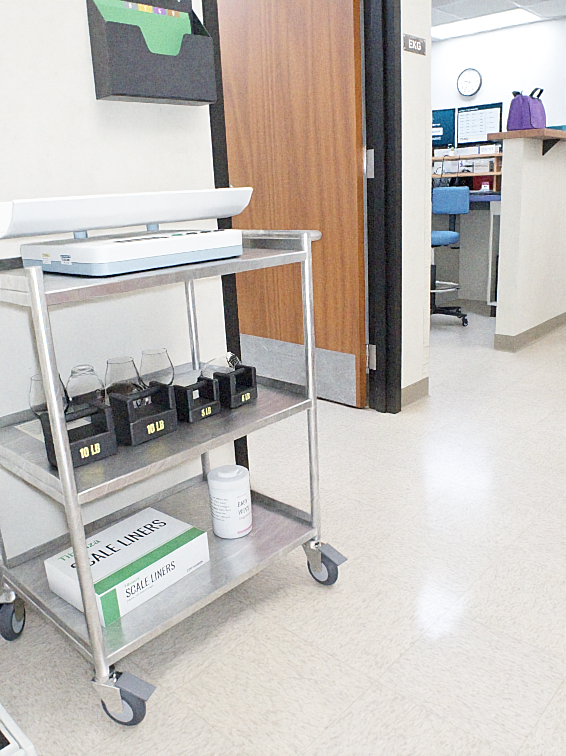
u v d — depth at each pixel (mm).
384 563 1686
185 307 1837
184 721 1197
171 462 1191
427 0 2474
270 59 2729
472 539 1775
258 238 1480
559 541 1736
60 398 996
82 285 1003
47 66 1416
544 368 3344
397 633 1414
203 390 1413
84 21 1460
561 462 2224
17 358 1487
